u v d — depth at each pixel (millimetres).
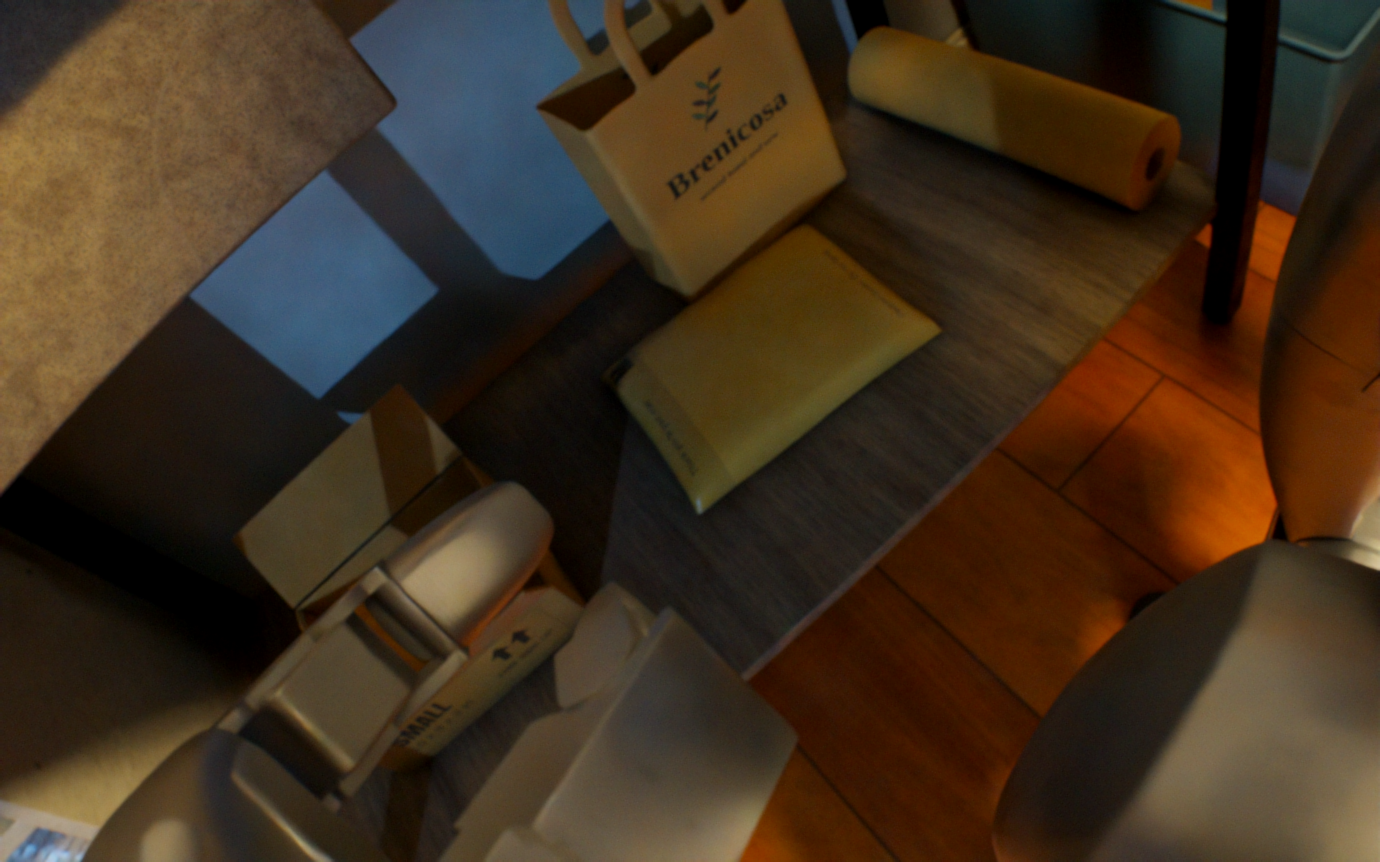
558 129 787
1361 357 258
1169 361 858
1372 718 91
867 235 884
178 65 205
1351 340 256
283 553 812
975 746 737
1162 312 893
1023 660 762
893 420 748
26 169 194
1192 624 131
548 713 727
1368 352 253
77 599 784
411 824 717
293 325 876
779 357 787
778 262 861
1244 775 99
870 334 767
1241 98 606
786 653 869
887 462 727
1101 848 112
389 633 164
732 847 95
